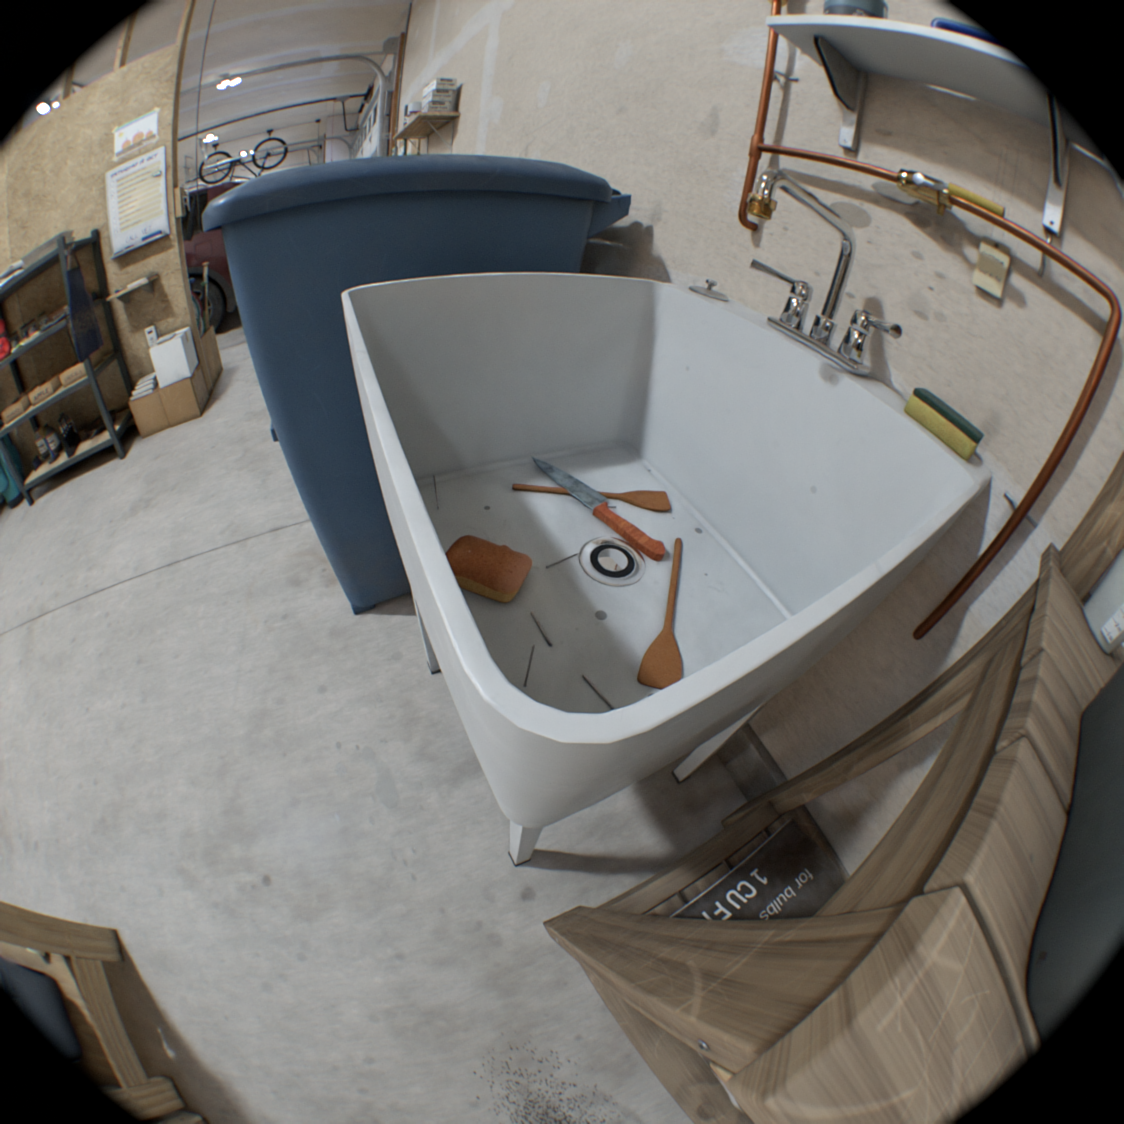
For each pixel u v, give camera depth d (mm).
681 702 106
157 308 1433
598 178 529
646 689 448
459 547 520
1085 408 152
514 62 732
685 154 515
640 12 332
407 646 1069
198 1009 317
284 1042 344
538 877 722
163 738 753
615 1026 489
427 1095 331
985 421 301
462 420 614
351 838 722
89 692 752
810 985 83
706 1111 228
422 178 424
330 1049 367
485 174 455
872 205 306
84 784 572
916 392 320
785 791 616
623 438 774
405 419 570
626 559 575
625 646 484
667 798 859
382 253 506
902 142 206
